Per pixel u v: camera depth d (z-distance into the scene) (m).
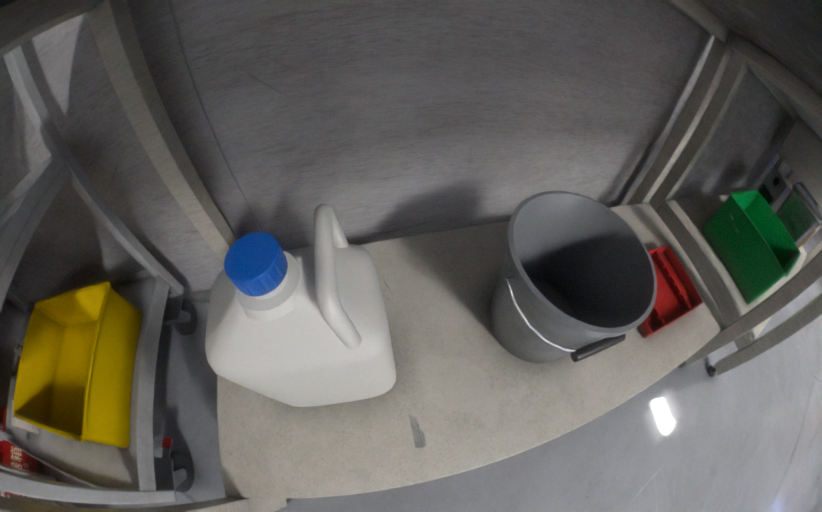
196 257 0.582
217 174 0.437
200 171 0.419
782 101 0.366
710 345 0.479
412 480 0.331
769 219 0.532
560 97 0.465
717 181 0.854
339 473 0.332
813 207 0.361
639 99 0.479
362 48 0.341
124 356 0.358
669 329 0.459
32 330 0.267
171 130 0.299
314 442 0.356
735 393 0.502
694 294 0.486
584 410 0.383
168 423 0.482
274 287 0.202
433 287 0.517
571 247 0.445
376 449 0.356
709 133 0.485
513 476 0.477
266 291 0.197
